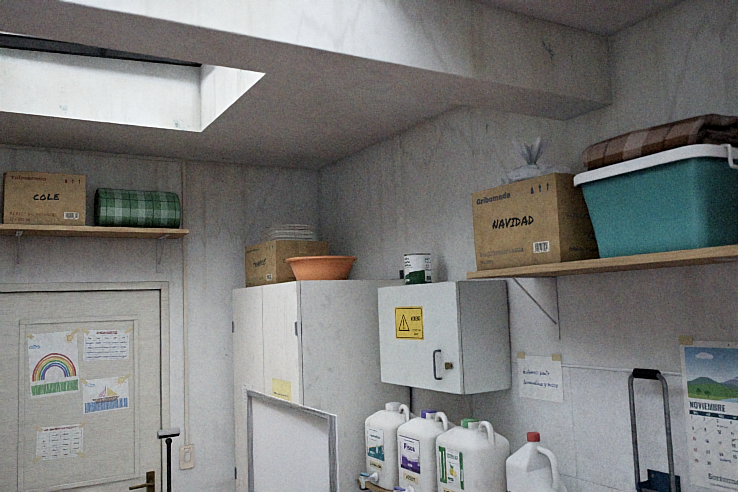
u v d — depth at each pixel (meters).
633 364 1.931
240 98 2.487
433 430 2.339
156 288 3.300
